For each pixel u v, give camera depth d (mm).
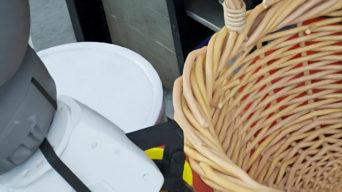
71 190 655
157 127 697
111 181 667
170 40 1773
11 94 575
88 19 1949
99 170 657
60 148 627
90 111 656
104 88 1440
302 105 1028
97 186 664
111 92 1431
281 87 1054
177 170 714
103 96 1427
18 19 533
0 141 582
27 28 549
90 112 653
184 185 717
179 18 1702
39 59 616
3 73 527
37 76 598
